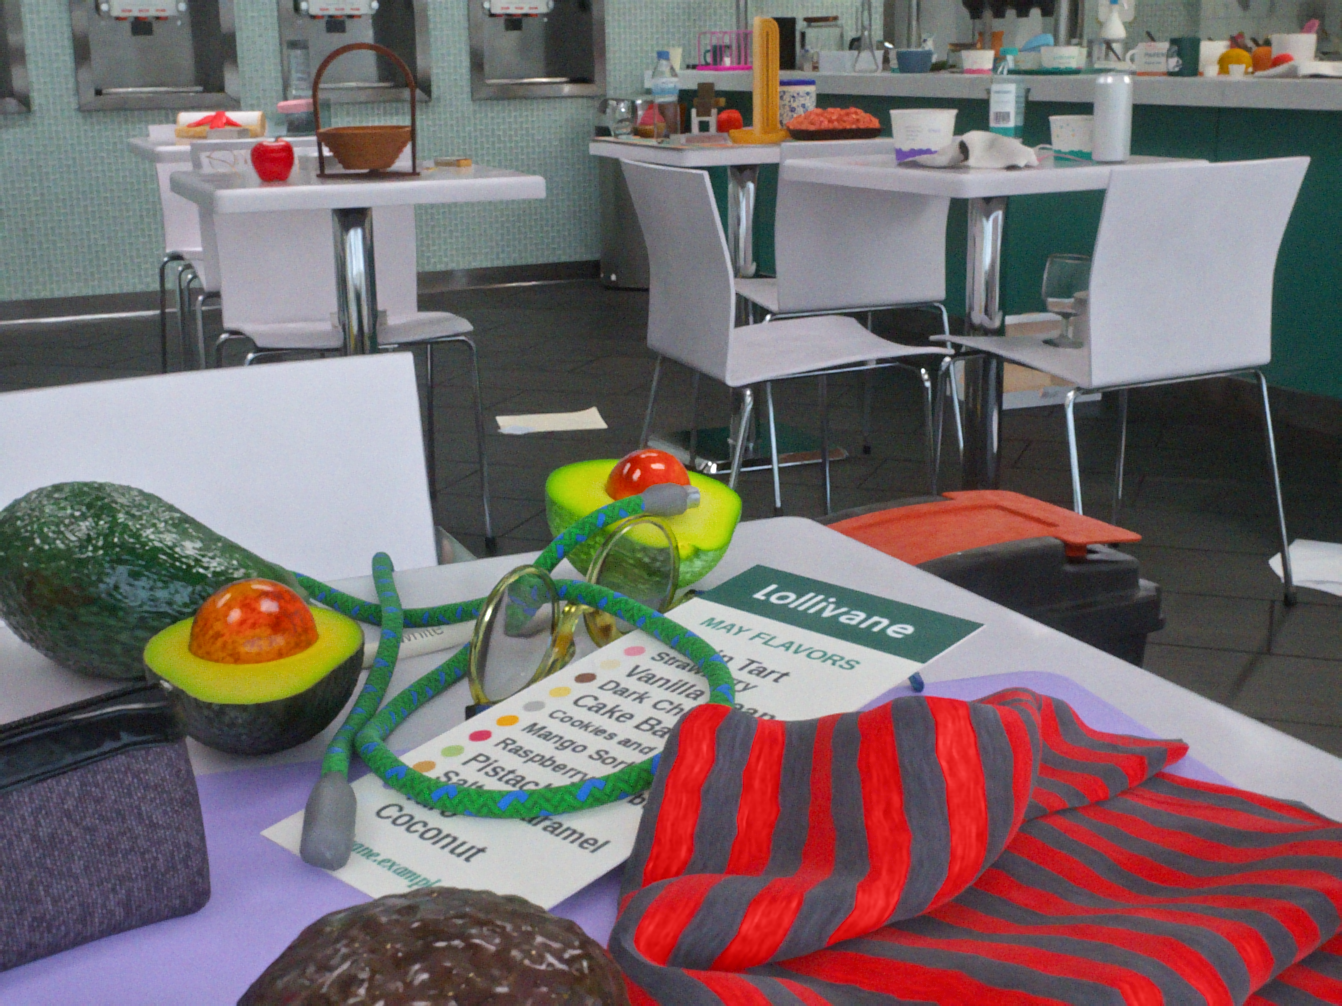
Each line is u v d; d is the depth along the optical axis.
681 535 0.701
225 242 3.680
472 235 7.483
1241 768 0.556
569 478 0.746
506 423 4.837
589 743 0.533
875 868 0.432
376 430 1.194
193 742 0.591
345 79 7.392
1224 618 3.123
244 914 0.465
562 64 7.782
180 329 4.816
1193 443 4.469
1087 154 3.309
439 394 5.261
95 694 0.637
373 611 0.705
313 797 0.498
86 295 6.865
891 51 6.101
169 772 0.463
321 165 3.203
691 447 4.215
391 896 0.313
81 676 0.655
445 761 0.535
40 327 6.678
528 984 0.282
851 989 0.408
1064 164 3.232
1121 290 2.916
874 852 0.437
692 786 0.472
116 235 6.867
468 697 0.628
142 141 4.624
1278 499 3.176
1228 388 4.860
